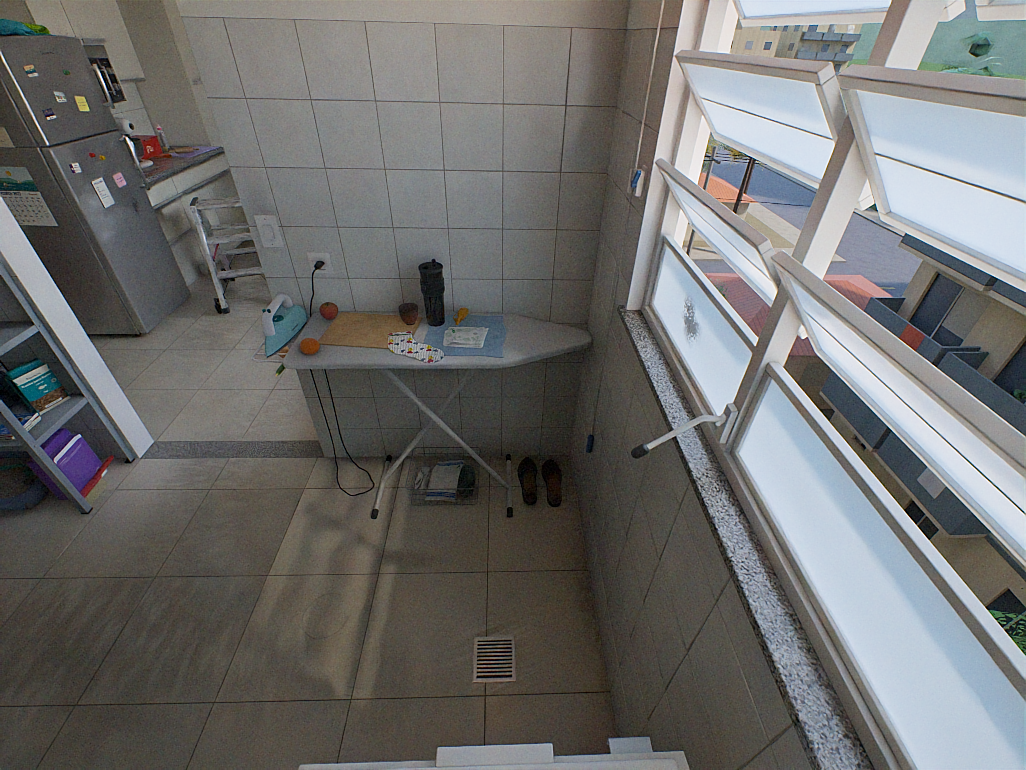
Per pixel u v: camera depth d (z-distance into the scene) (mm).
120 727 1454
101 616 1727
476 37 1362
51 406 1997
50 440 2045
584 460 2039
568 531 2085
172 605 1769
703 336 991
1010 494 386
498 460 2421
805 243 633
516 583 1881
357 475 2314
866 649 548
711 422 934
